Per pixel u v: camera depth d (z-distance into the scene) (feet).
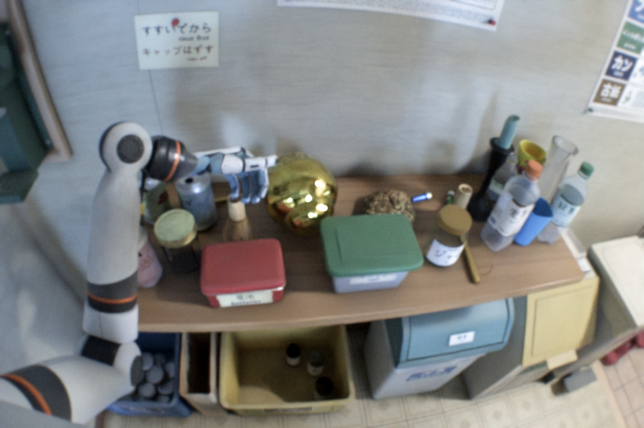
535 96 2.324
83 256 2.967
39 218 2.529
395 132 2.462
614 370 4.146
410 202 2.400
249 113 2.205
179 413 3.446
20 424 0.295
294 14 1.772
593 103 2.391
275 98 2.154
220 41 1.823
